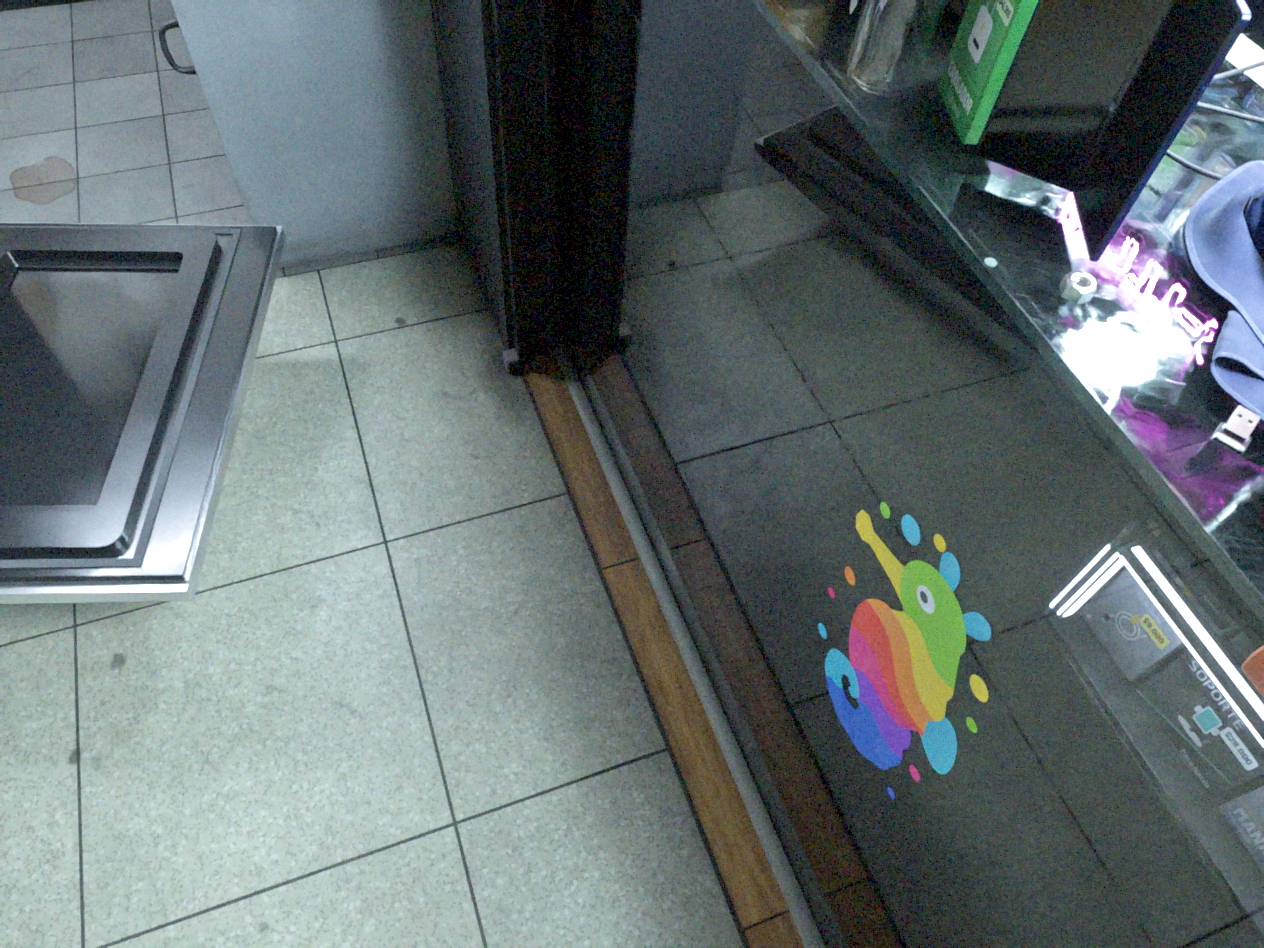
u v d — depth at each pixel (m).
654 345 1.282
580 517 1.622
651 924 1.246
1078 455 0.544
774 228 0.842
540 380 1.800
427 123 1.790
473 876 1.268
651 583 1.550
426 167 1.868
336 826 1.297
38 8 2.465
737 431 1.063
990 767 0.726
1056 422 0.554
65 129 2.173
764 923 1.254
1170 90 0.499
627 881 1.276
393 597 1.509
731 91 0.854
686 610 1.483
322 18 1.563
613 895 1.264
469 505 1.622
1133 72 0.541
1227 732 0.527
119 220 1.999
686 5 0.899
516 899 1.255
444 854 1.283
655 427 1.382
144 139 2.166
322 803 1.314
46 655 1.419
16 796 1.296
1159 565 0.538
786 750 1.188
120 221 1.997
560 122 1.451
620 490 1.651
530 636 1.482
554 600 1.522
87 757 1.333
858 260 0.720
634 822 1.322
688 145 0.984
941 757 0.797
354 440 1.690
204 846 1.272
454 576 1.538
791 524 0.982
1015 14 0.558
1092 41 0.540
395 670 1.436
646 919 1.249
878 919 1.035
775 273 0.864
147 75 2.316
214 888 1.242
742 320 0.967
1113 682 0.594
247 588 1.504
